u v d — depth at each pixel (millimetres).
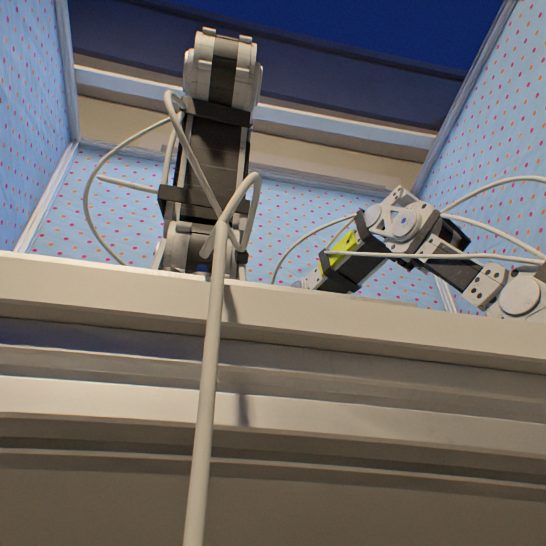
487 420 246
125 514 394
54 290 233
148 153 1334
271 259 1175
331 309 262
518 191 1003
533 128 988
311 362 247
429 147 1373
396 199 771
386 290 1185
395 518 419
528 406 265
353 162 1949
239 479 360
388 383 249
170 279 252
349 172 1851
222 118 529
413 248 685
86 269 245
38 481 348
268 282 1119
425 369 260
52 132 1151
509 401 261
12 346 220
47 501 370
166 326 239
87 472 342
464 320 278
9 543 420
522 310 505
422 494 386
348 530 435
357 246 798
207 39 526
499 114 1109
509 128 1065
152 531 421
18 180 984
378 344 255
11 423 203
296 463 241
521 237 974
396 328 262
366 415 233
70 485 354
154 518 402
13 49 902
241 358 240
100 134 1686
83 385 214
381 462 251
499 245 1038
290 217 1304
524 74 1044
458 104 1269
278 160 1797
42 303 227
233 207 306
